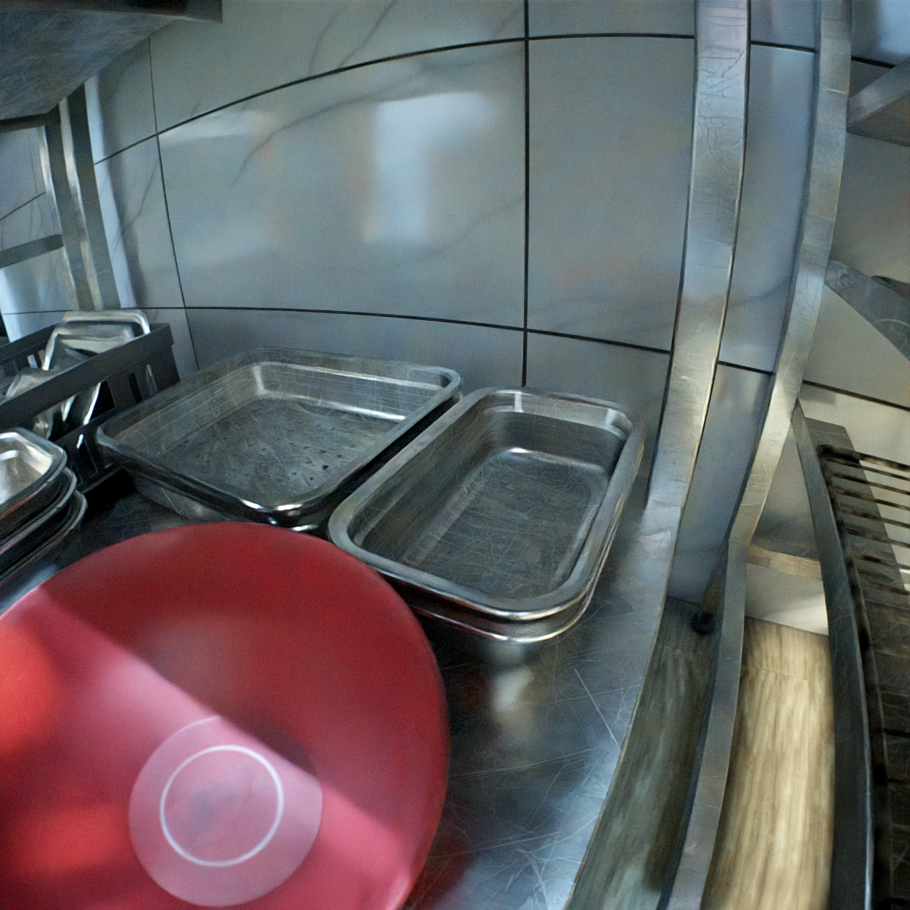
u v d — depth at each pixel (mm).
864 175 288
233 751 243
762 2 248
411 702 204
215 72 477
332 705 252
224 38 444
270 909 164
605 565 378
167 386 511
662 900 218
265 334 678
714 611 529
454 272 509
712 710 318
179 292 718
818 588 499
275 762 240
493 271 490
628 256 424
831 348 377
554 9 321
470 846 206
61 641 223
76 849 160
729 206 296
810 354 389
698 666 512
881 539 244
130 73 522
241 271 638
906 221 288
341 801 214
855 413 393
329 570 255
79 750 205
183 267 686
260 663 273
